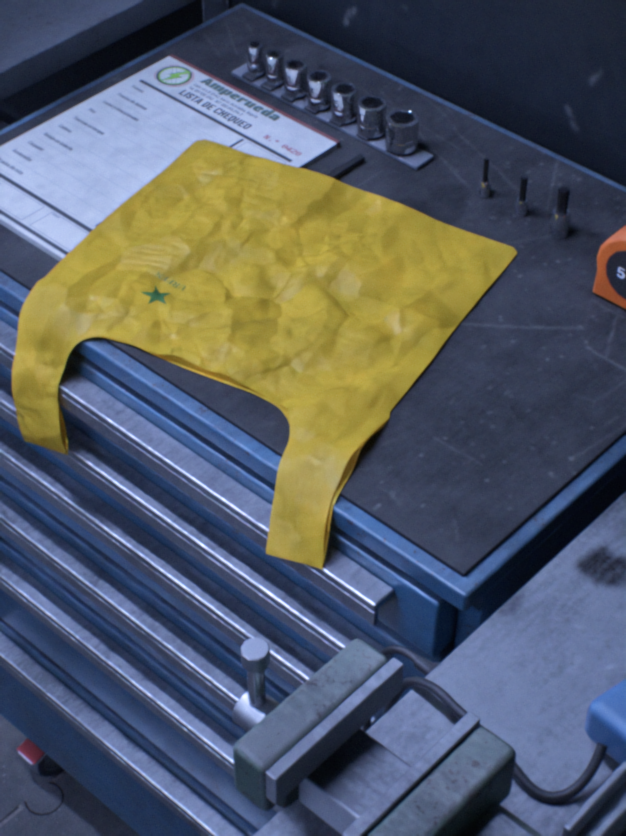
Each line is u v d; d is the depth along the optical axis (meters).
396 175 1.427
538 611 1.051
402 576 1.133
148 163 1.430
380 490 1.150
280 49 1.579
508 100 1.502
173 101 1.502
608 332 1.275
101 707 1.652
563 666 1.019
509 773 0.841
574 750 0.974
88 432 1.348
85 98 1.516
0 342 1.330
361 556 1.150
